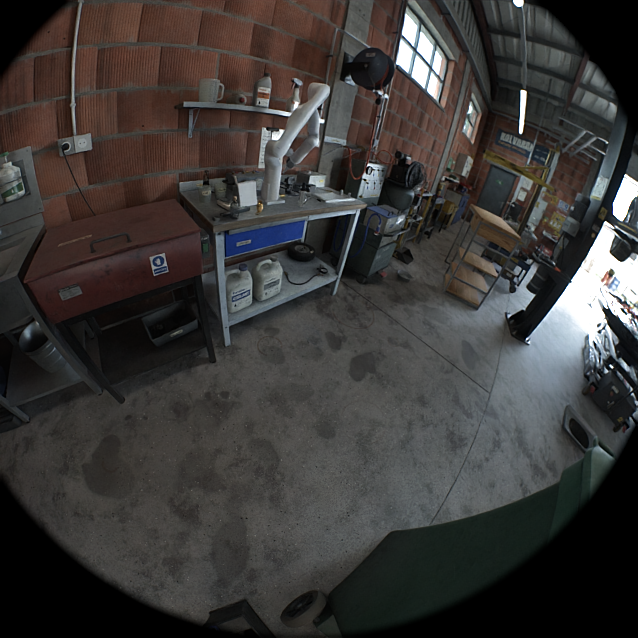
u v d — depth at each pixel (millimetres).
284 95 1304
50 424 661
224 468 840
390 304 2093
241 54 959
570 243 1421
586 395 1189
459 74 2490
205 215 981
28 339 689
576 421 973
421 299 2241
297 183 1516
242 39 894
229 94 1087
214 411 1075
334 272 1964
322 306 1931
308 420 1128
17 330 778
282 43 1037
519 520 188
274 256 1475
